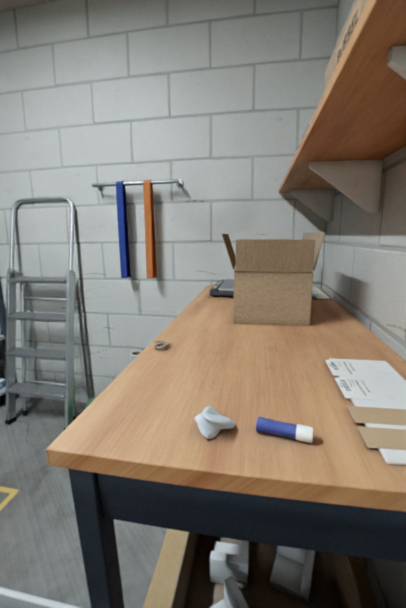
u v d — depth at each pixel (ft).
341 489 1.075
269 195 5.117
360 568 2.581
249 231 5.304
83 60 5.145
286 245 2.818
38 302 6.368
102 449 1.274
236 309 3.074
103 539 1.404
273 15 4.518
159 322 5.982
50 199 5.733
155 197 5.457
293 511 1.200
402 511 1.117
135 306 5.998
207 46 4.774
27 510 4.016
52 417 6.195
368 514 1.144
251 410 1.562
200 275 5.633
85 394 6.680
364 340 2.573
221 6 4.610
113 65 5.082
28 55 5.283
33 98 5.442
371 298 2.979
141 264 5.781
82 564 3.331
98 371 6.482
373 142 2.216
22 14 5.143
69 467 1.277
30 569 3.263
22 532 3.698
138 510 1.341
